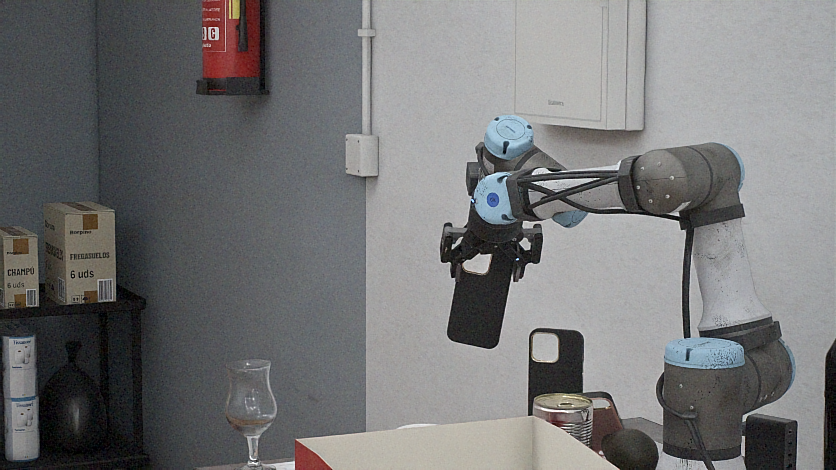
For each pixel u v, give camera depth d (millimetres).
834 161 2274
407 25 3497
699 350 1834
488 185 1993
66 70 5787
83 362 5933
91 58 5821
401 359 3609
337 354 3941
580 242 2898
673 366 1851
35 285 5139
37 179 5787
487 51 3177
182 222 5010
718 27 2500
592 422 2001
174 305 5128
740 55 2454
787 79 2357
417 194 3493
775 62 2380
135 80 5399
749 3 2428
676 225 2628
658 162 1875
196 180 4864
